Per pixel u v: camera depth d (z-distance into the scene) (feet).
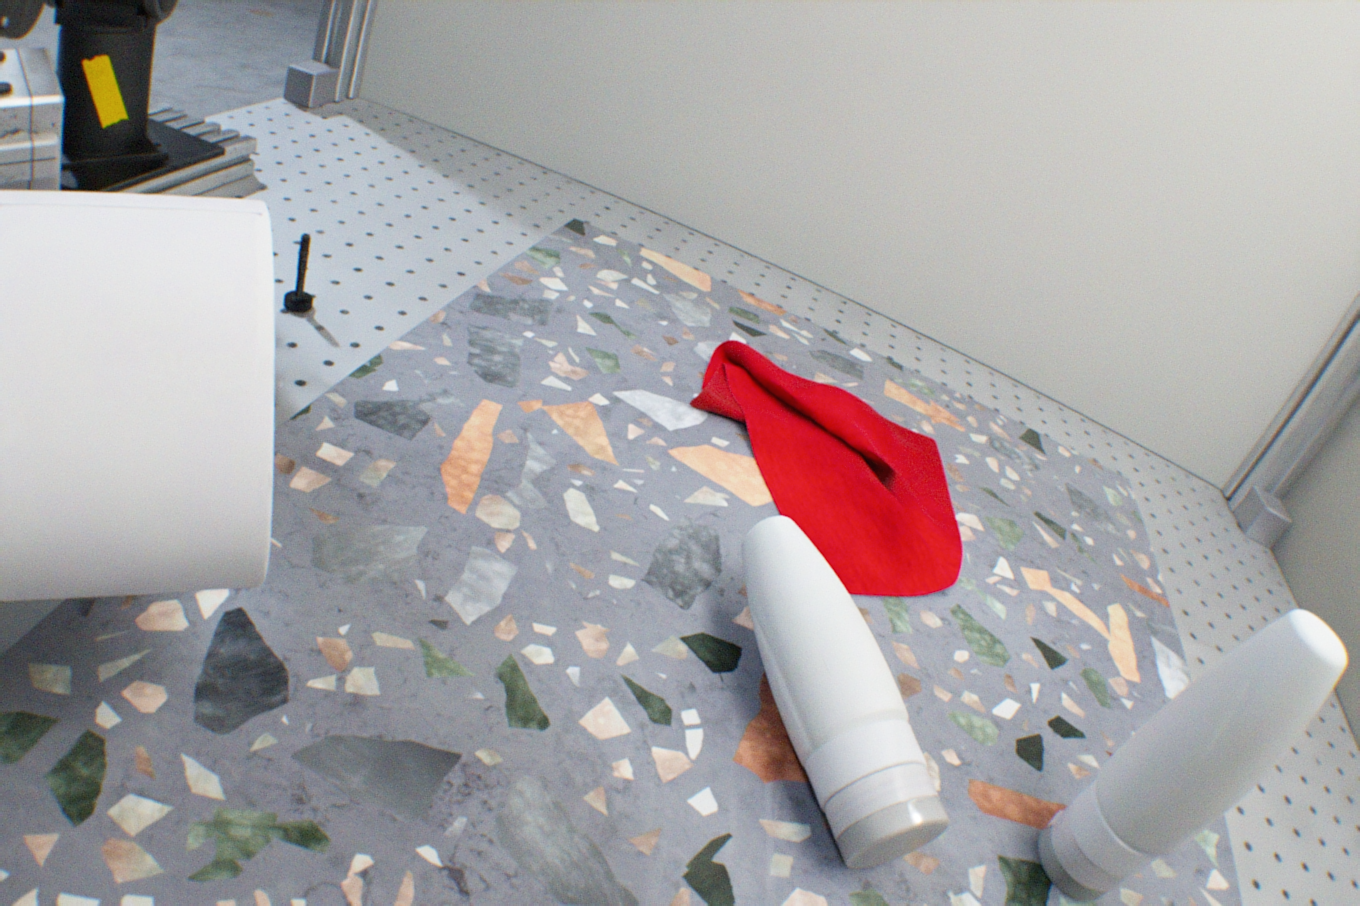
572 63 2.386
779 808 0.999
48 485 0.413
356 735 0.887
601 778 0.956
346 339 1.497
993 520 1.742
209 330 0.456
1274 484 2.258
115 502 0.440
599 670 1.088
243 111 2.236
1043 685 1.353
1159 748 0.891
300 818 0.784
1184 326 2.238
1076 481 2.050
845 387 2.003
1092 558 1.762
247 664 0.904
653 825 0.926
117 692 0.805
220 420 0.461
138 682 0.826
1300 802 1.312
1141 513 2.064
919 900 0.941
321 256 1.706
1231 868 1.117
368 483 1.215
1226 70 1.862
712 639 1.201
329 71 2.401
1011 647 1.410
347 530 1.127
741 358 1.829
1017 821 1.090
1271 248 2.044
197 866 0.698
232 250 0.482
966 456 1.937
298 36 12.487
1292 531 2.142
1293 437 2.154
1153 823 0.890
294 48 11.851
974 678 1.313
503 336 1.670
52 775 0.698
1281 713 0.776
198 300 0.455
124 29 1.366
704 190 2.477
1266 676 0.791
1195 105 1.937
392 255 1.807
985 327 2.434
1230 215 2.044
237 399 0.465
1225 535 2.166
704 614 1.237
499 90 2.487
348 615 1.015
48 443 0.407
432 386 1.459
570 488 1.366
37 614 0.838
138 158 1.543
